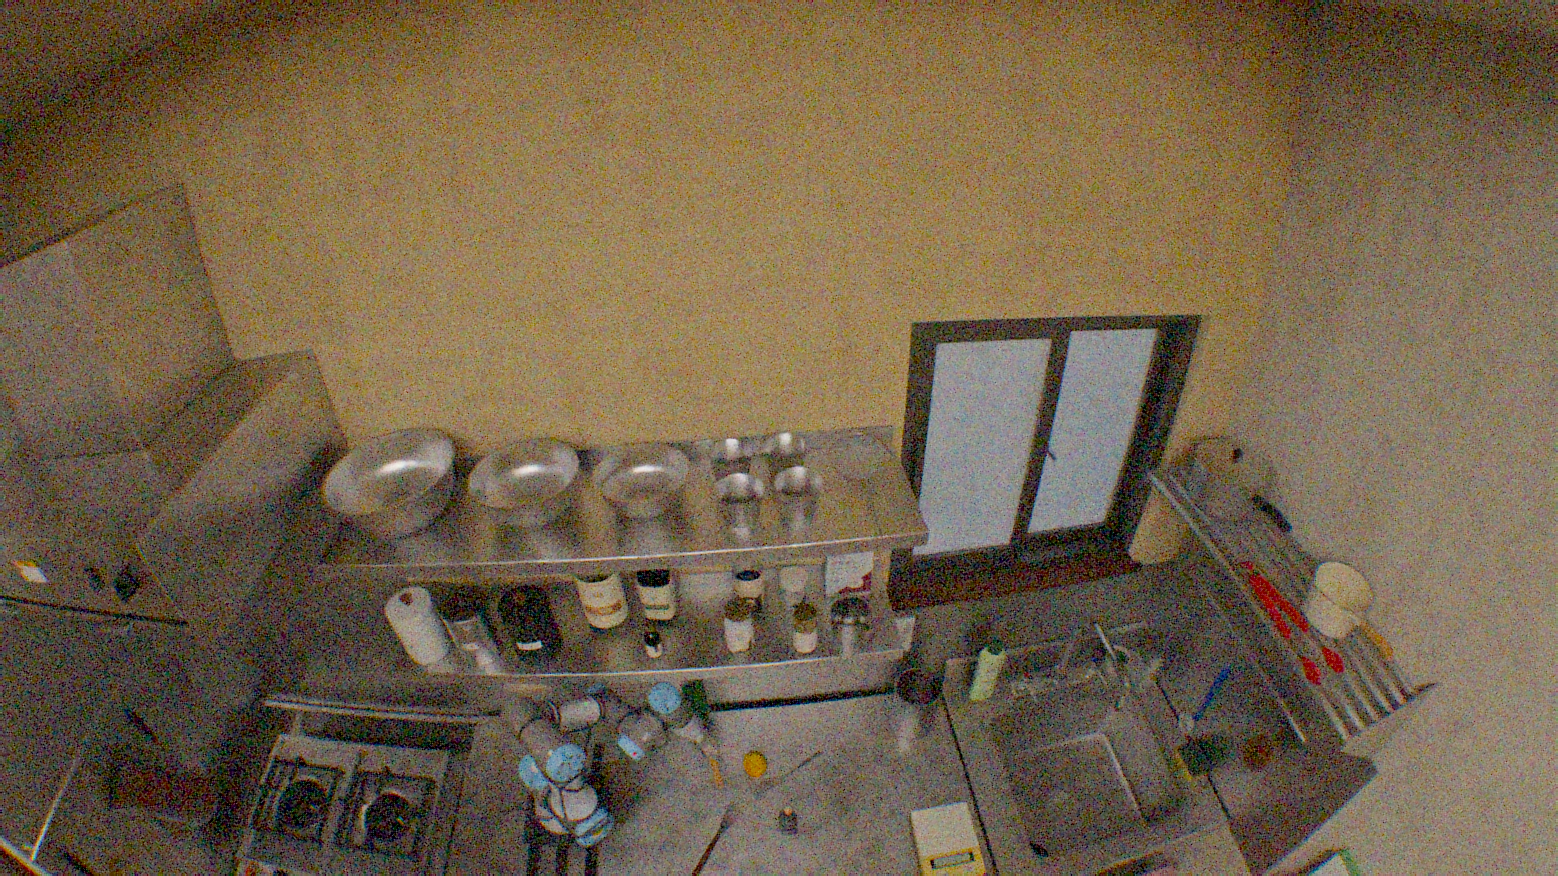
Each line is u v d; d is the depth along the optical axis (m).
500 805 1.314
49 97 0.590
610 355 1.063
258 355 0.982
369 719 1.522
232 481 0.749
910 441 1.243
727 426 1.154
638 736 1.170
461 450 1.129
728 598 1.310
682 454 1.064
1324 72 0.809
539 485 1.092
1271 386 1.110
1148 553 1.456
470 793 1.333
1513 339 0.531
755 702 1.585
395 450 1.084
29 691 0.690
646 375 1.088
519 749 1.453
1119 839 1.167
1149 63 0.864
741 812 1.327
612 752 1.461
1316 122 0.865
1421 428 0.728
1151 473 1.242
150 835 0.908
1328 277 0.916
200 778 1.104
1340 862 0.743
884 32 0.834
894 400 1.157
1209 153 0.947
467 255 0.948
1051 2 0.814
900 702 1.423
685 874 1.194
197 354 0.865
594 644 1.208
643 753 1.169
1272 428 1.114
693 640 1.218
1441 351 0.676
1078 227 1.011
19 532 0.538
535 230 0.941
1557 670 0.418
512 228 0.935
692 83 0.854
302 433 0.945
